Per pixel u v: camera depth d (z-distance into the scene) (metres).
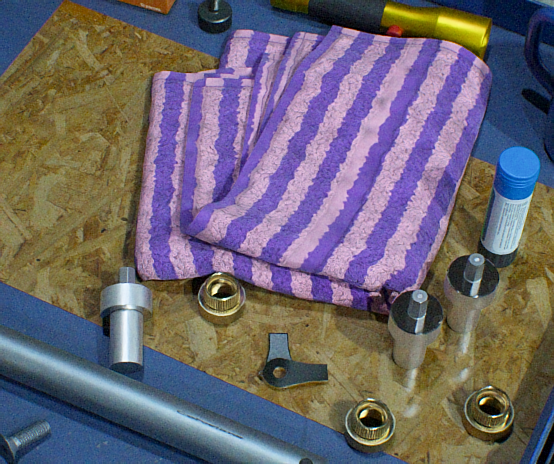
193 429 0.855
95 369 0.877
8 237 0.967
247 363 0.916
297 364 0.912
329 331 0.933
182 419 0.858
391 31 1.062
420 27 1.058
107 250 0.964
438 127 1.002
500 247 0.948
